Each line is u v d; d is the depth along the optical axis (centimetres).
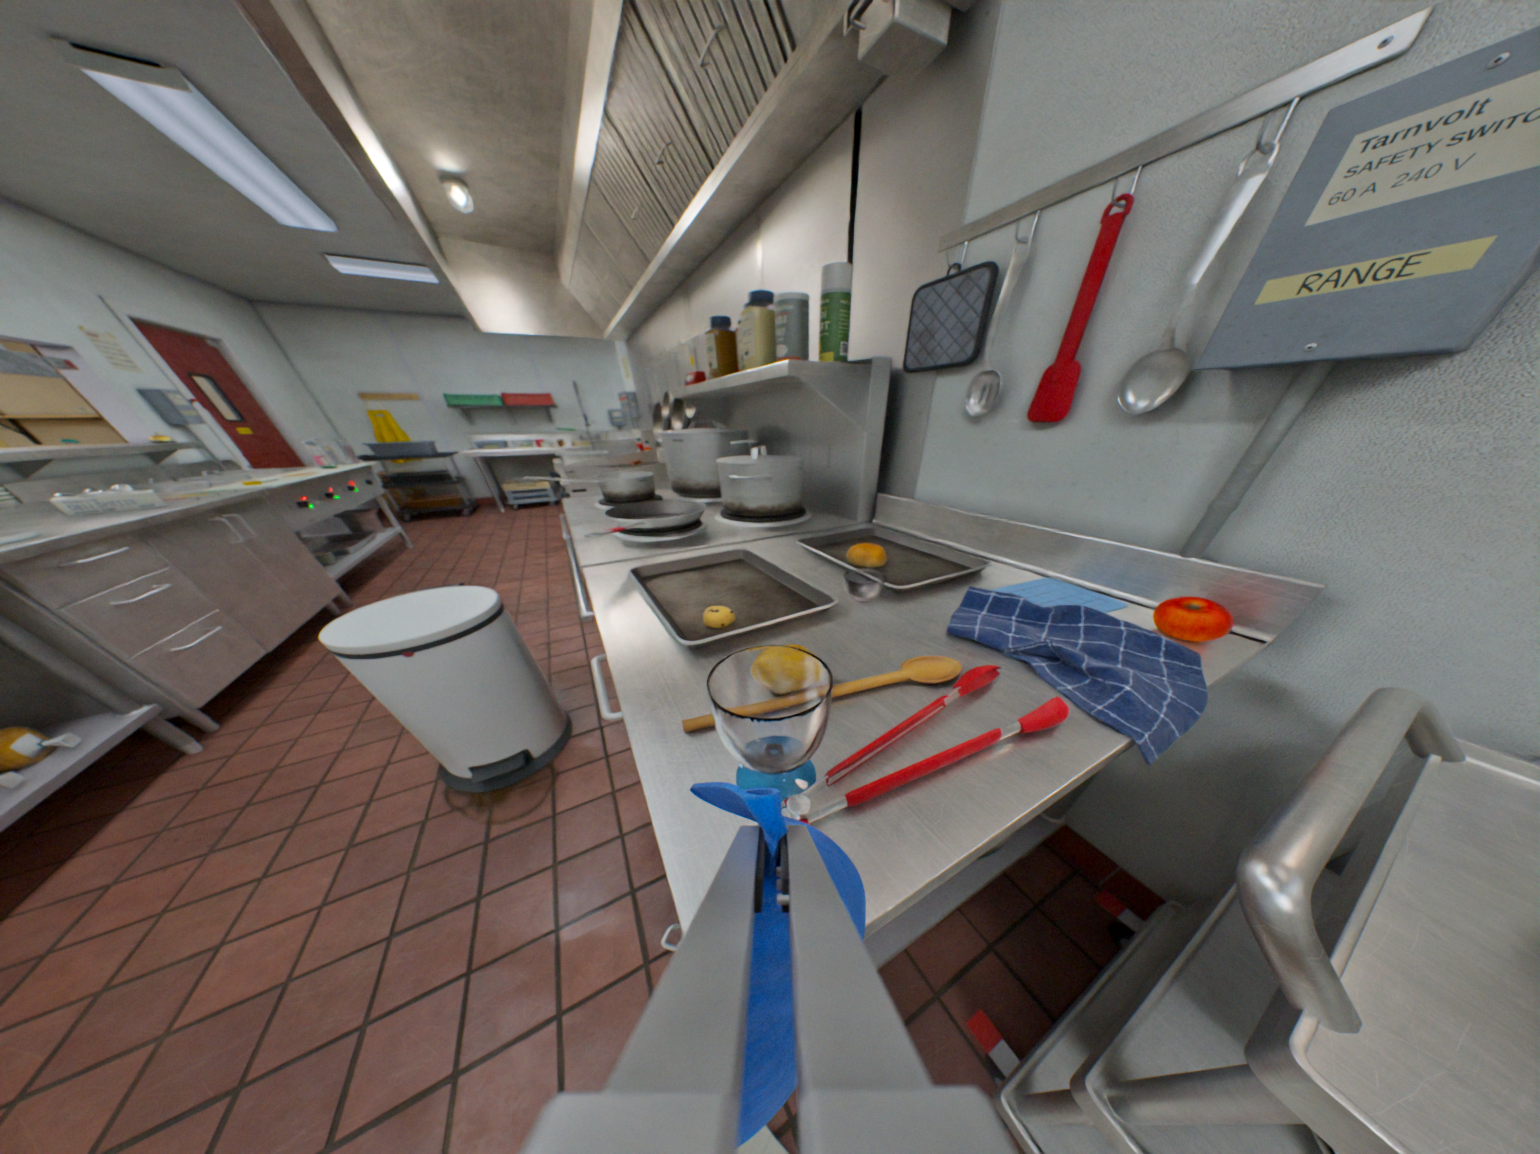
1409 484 40.4
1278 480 47.7
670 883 24.5
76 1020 70.1
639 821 103.3
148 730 118.3
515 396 457.3
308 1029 68.5
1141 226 50.8
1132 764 73.3
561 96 135.2
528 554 316.3
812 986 6.2
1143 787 72.9
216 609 146.2
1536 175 27.7
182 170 174.6
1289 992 22.6
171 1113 60.3
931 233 74.1
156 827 103.8
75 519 128.2
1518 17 30.3
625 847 97.2
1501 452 35.9
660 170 119.7
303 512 212.3
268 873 92.6
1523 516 36.0
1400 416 39.6
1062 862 92.2
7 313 178.1
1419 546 41.0
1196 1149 33.3
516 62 122.2
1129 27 46.6
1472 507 37.9
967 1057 64.4
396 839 99.8
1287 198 36.4
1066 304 60.1
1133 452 58.7
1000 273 66.5
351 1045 66.7
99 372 207.7
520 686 111.3
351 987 73.6
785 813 28.7
